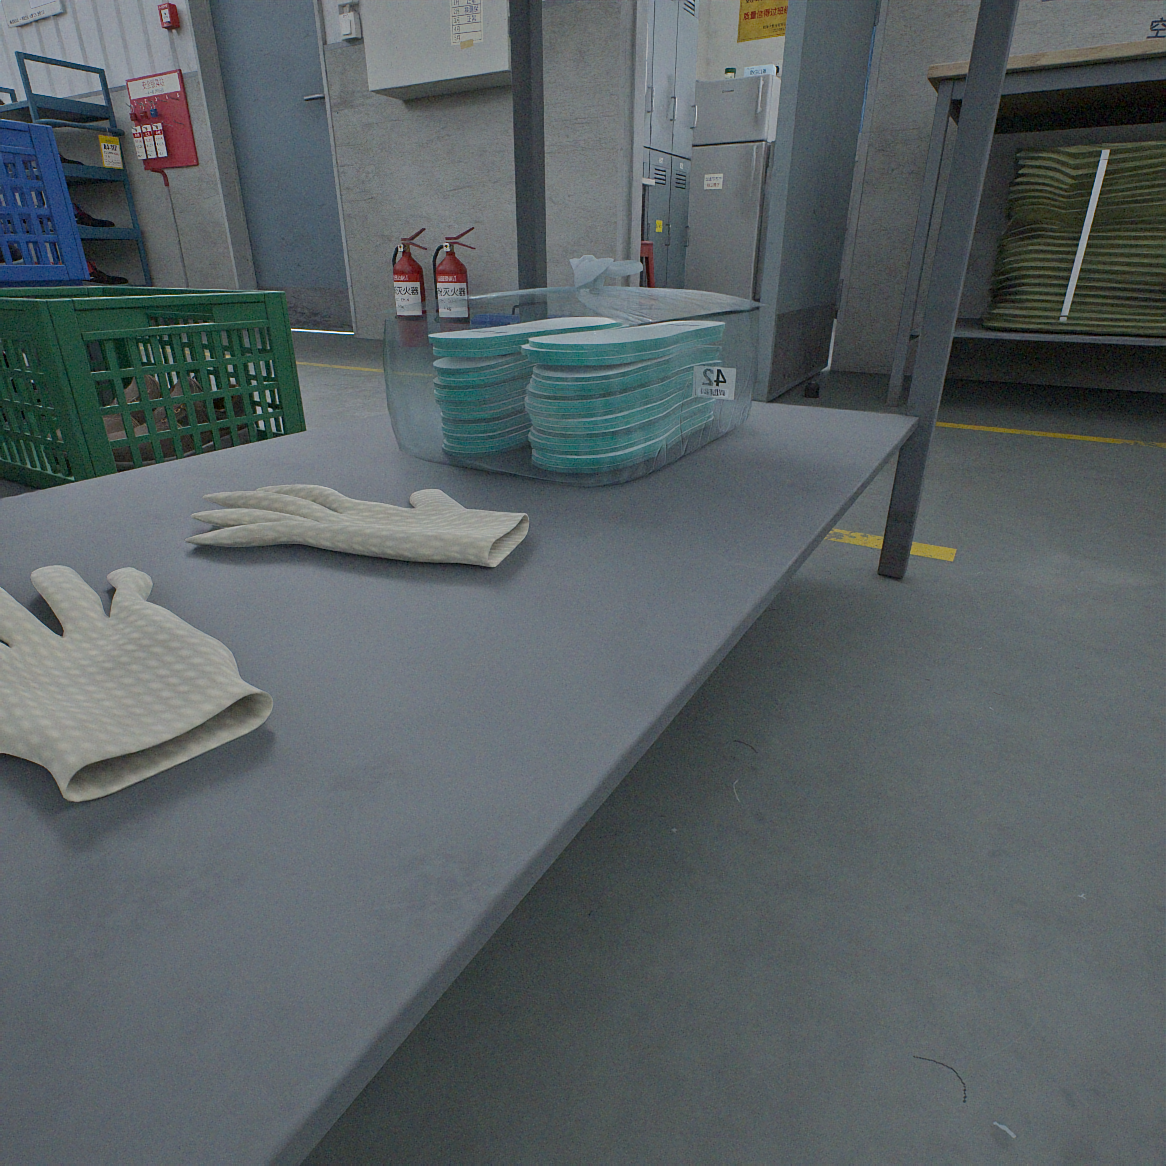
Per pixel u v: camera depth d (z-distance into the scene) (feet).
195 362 3.889
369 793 0.752
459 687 0.941
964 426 5.537
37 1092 0.481
